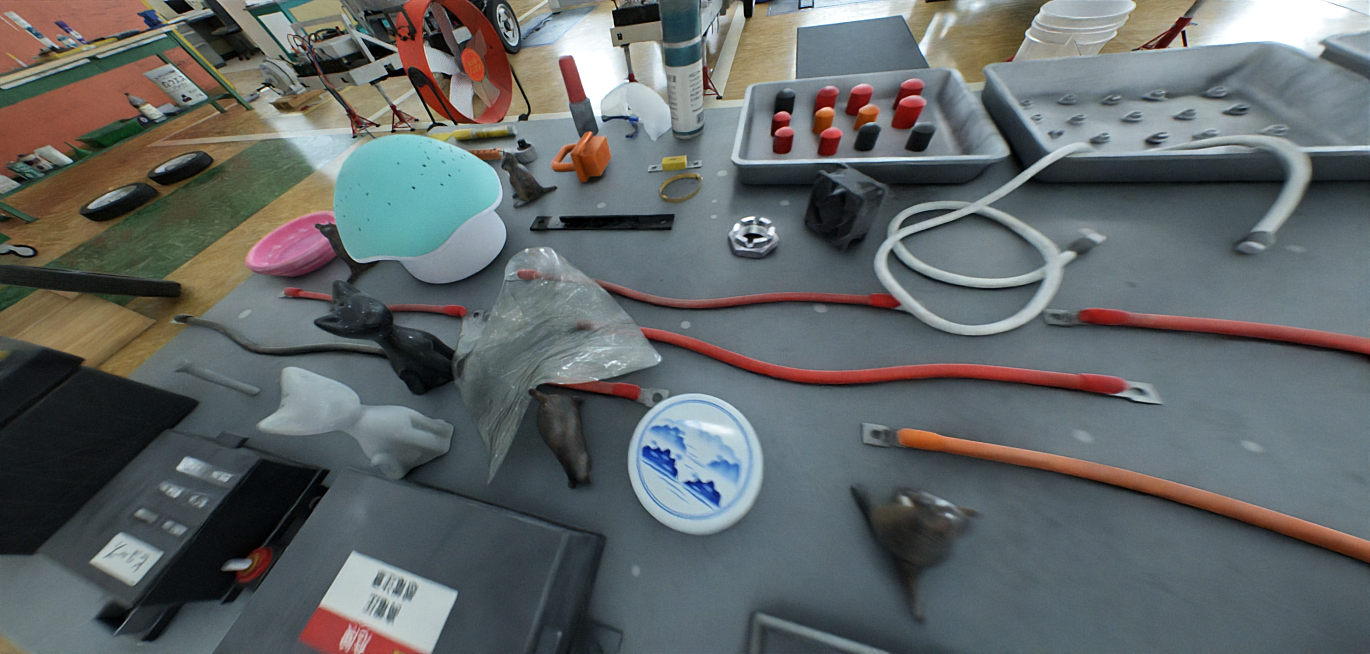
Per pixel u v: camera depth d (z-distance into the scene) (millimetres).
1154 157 287
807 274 313
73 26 3867
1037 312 250
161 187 2974
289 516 248
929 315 254
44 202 3250
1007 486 197
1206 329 225
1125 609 162
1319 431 189
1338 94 308
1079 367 229
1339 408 194
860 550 190
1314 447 186
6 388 246
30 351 254
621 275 351
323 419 187
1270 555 165
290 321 393
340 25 6388
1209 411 203
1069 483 193
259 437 302
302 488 255
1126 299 252
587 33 3795
